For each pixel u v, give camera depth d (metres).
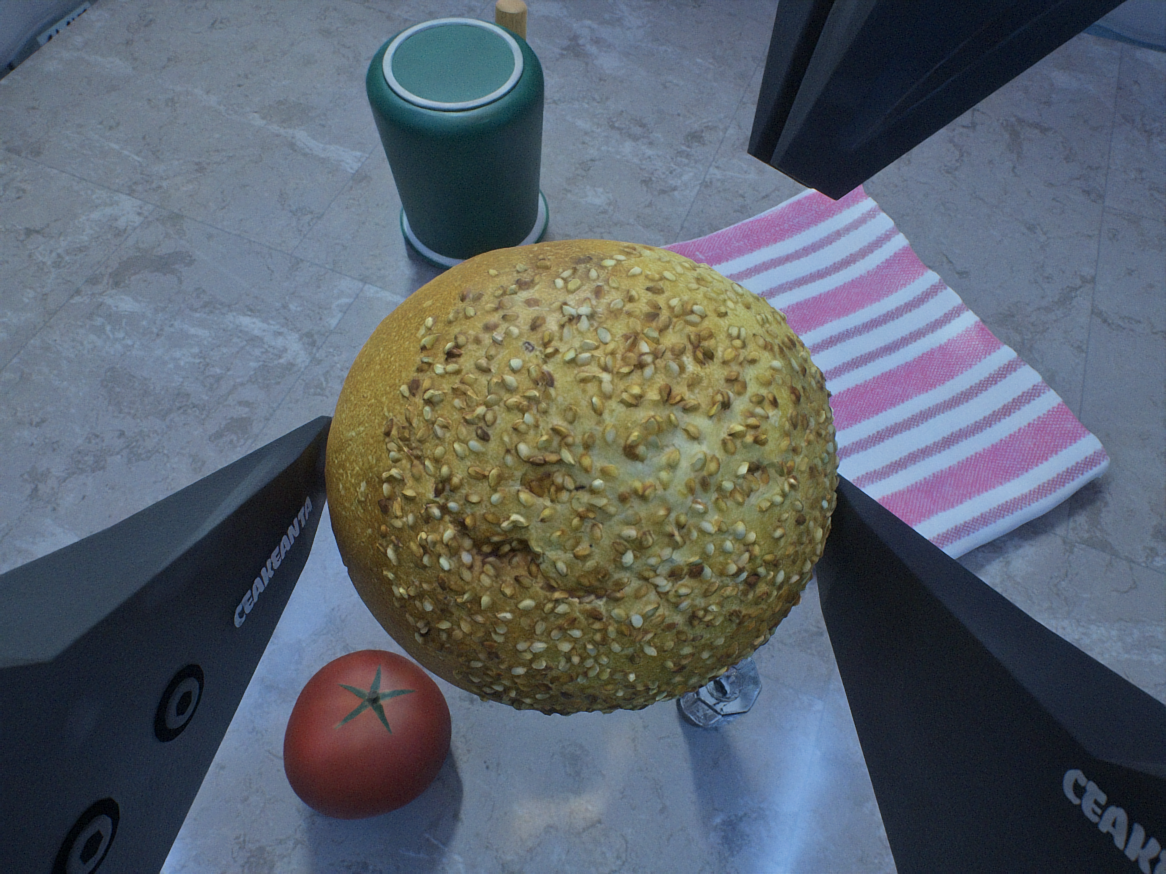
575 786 0.322
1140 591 0.370
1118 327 0.447
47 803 0.065
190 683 0.083
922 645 0.089
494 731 0.332
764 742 0.332
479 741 0.329
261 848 0.308
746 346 0.093
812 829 0.317
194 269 0.450
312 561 0.366
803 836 0.315
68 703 0.065
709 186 0.494
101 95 0.519
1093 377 0.429
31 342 0.422
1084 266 0.469
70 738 0.066
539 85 0.371
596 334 0.089
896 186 0.498
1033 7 0.076
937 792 0.086
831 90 0.077
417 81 0.362
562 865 0.308
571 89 0.536
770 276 0.442
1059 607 0.365
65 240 0.458
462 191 0.385
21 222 0.463
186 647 0.082
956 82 0.079
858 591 0.103
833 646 0.109
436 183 0.382
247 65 0.539
